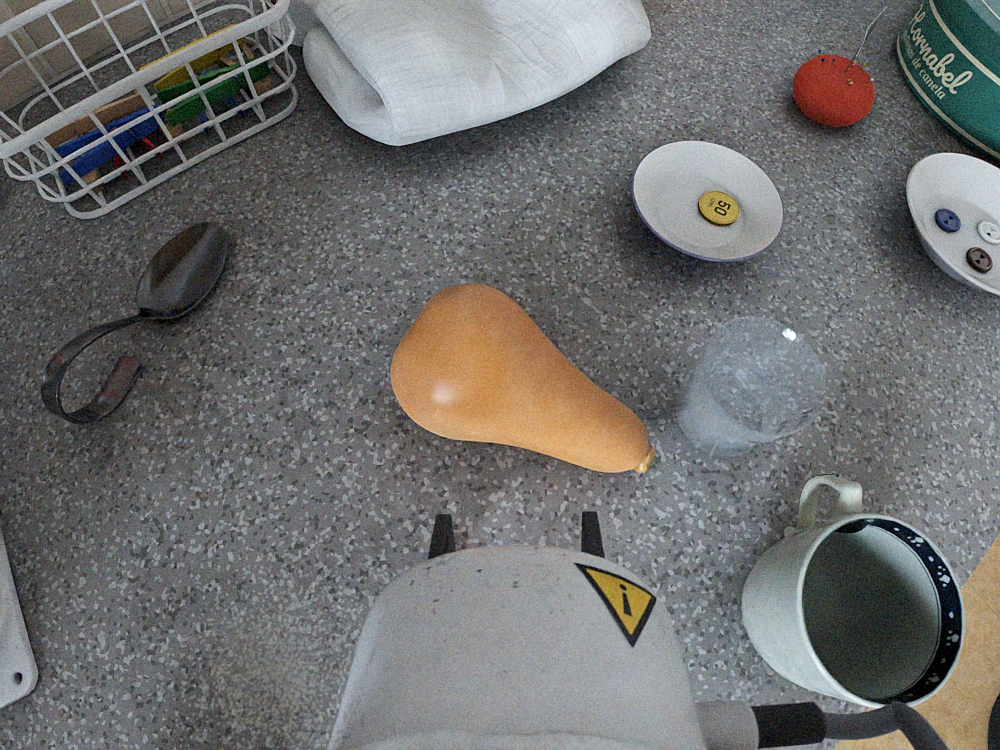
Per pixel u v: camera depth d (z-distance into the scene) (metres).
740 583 0.232
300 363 0.270
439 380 0.202
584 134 0.334
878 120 0.350
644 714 0.088
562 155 0.326
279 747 0.204
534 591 0.107
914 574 0.186
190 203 0.309
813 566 0.225
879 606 0.204
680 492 0.248
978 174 0.308
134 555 0.231
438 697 0.089
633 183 0.293
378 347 0.274
